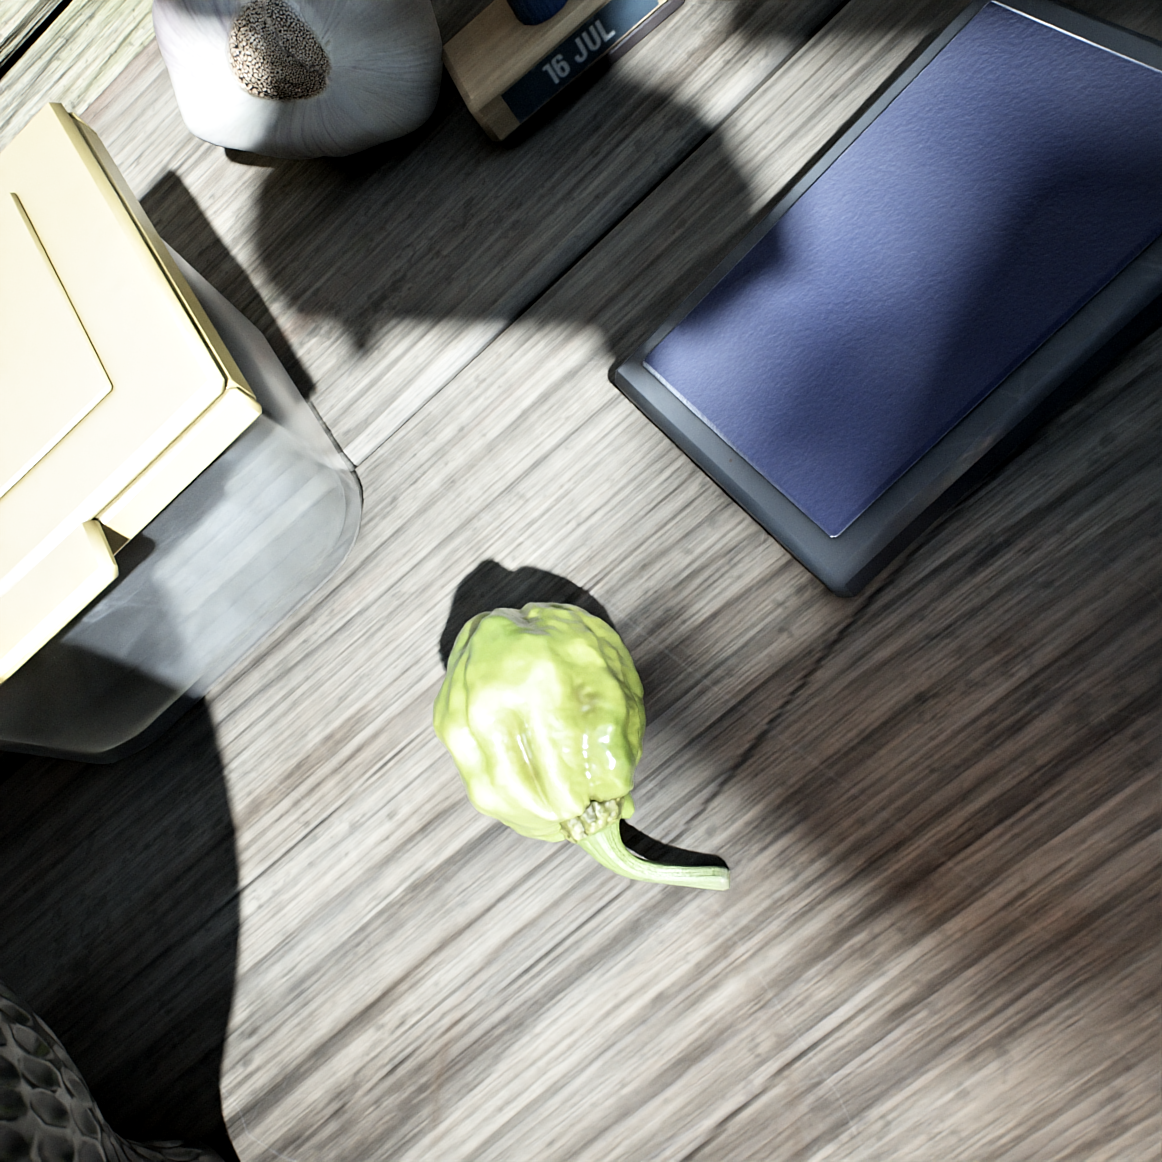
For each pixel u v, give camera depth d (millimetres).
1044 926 167
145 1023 240
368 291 290
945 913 173
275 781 247
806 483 196
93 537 200
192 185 345
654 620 215
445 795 224
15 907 270
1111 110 194
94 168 241
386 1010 213
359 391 279
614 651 195
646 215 253
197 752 261
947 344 193
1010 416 186
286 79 277
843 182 215
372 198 302
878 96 234
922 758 183
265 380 297
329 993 221
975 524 192
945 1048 167
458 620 238
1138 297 183
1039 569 185
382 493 262
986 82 208
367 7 269
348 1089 211
